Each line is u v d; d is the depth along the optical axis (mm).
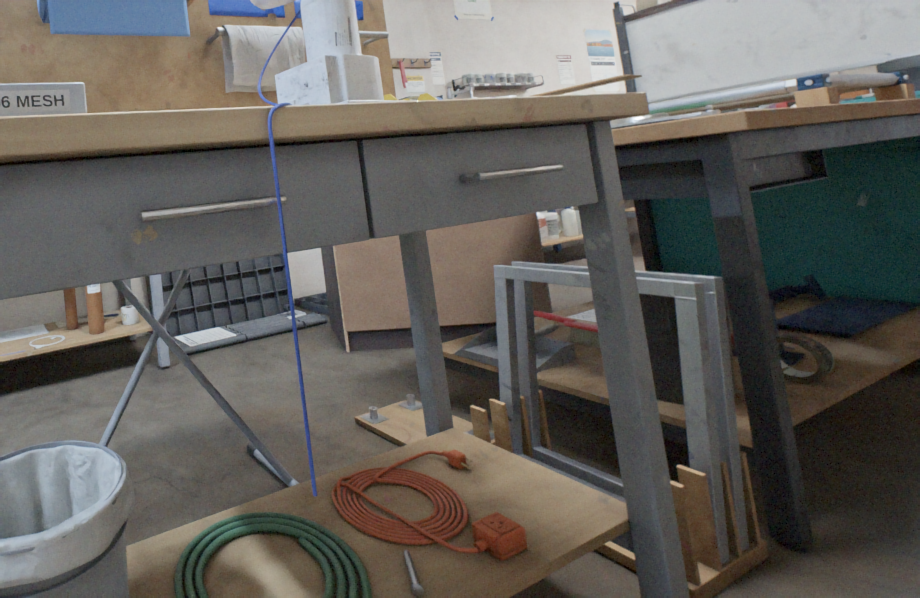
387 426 1557
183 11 919
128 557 851
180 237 542
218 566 808
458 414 1627
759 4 1958
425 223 666
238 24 1128
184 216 502
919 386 1493
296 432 1624
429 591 716
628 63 2341
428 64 3815
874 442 1253
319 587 744
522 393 1309
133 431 1757
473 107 663
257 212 578
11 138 452
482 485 941
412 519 869
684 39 2172
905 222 1676
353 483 979
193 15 1090
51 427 1863
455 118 649
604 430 1440
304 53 1086
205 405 1911
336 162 625
